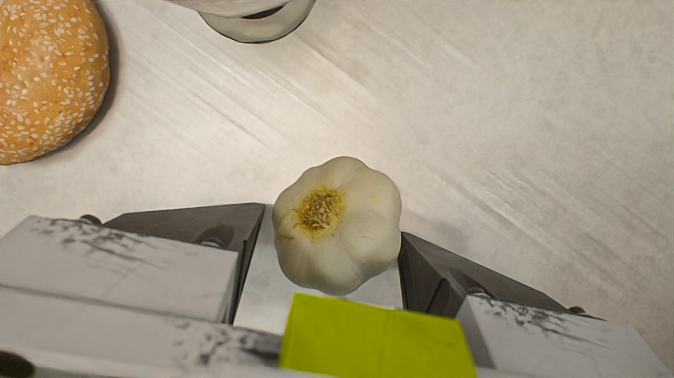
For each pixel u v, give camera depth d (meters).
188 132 0.162
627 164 0.171
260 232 0.166
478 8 0.165
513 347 0.081
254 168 0.164
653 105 0.170
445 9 0.164
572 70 0.168
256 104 0.163
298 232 0.136
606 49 0.168
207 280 0.078
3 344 0.057
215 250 0.086
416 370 0.057
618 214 0.172
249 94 0.163
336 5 0.162
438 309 0.108
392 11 0.163
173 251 0.082
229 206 0.134
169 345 0.063
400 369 0.056
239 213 0.128
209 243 0.092
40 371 0.059
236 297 0.112
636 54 0.169
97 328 0.062
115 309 0.066
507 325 0.087
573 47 0.167
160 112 0.161
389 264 0.134
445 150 0.167
